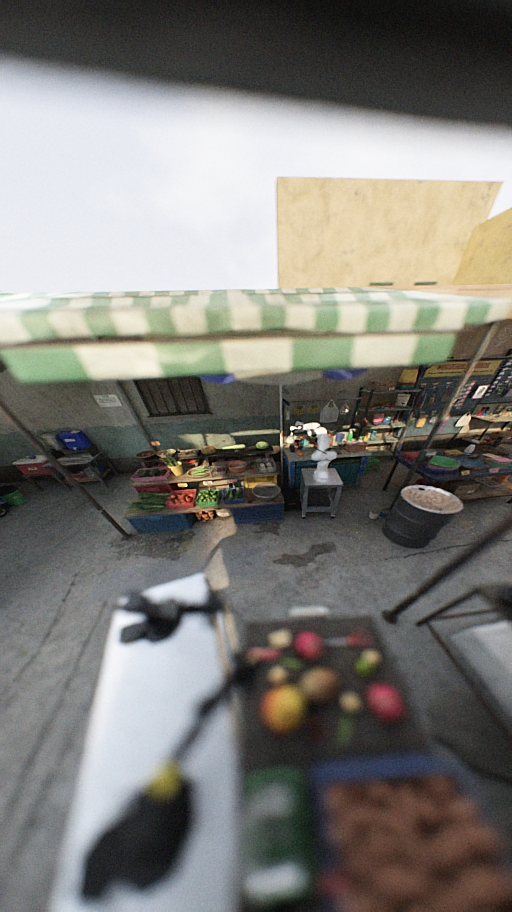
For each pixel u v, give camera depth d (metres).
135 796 0.483
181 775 0.708
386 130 0.255
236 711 1.246
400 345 1.181
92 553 2.314
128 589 1.933
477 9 0.167
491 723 1.156
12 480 3.782
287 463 2.886
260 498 2.464
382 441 3.722
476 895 0.439
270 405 3.361
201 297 1.725
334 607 1.734
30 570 2.152
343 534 2.425
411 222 7.674
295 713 0.742
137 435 3.457
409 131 0.256
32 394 2.877
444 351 1.219
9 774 1.082
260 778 0.644
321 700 0.792
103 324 1.116
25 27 0.163
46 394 2.896
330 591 1.852
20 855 0.902
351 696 0.815
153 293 2.260
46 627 1.680
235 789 0.685
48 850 0.909
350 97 0.204
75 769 1.088
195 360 1.115
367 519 2.627
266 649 0.974
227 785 0.692
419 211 7.514
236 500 2.466
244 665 0.762
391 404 3.567
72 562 2.219
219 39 0.167
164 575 2.045
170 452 2.846
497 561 2.050
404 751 0.713
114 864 0.415
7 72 0.208
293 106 0.235
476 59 0.180
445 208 7.534
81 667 1.452
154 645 1.039
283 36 0.165
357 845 0.498
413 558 2.114
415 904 0.437
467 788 0.563
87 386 2.885
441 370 3.228
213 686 0.902
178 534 2.518
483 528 2.429
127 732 0.799
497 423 4.127
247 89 0.223
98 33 0.165
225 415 3.391
